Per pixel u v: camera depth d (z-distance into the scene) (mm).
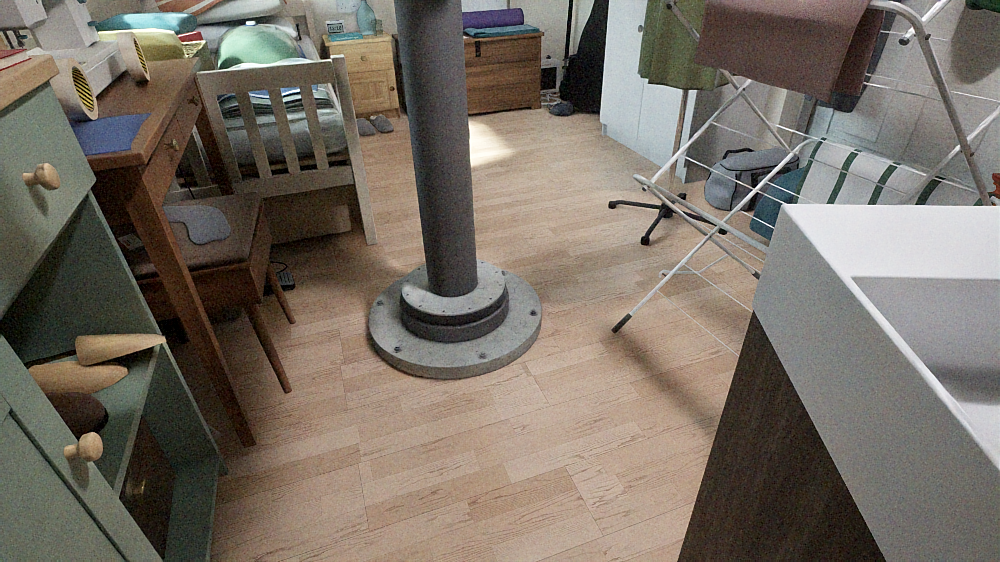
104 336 893
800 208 539
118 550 647
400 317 1621
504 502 1139
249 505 1150
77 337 885
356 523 1108
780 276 546
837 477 441
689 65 1745
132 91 1223
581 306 1720
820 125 2406
